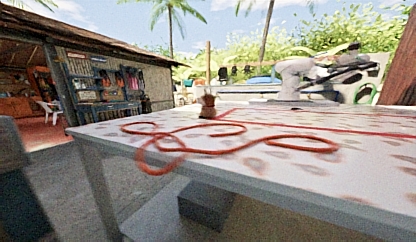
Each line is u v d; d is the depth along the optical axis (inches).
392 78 53.31
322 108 34.56
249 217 28.18
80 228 33.54
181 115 26.93
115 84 115.66
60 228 33.58
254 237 24.37
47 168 59.74
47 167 60.52
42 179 52.32
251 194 8.76
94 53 99.57
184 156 9.87
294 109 30.59
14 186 10.87
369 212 5.93
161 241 23.87
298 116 24.85
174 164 9.33
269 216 28.36
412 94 47.00
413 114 25.66
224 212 25.25
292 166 8.85
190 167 9.93
